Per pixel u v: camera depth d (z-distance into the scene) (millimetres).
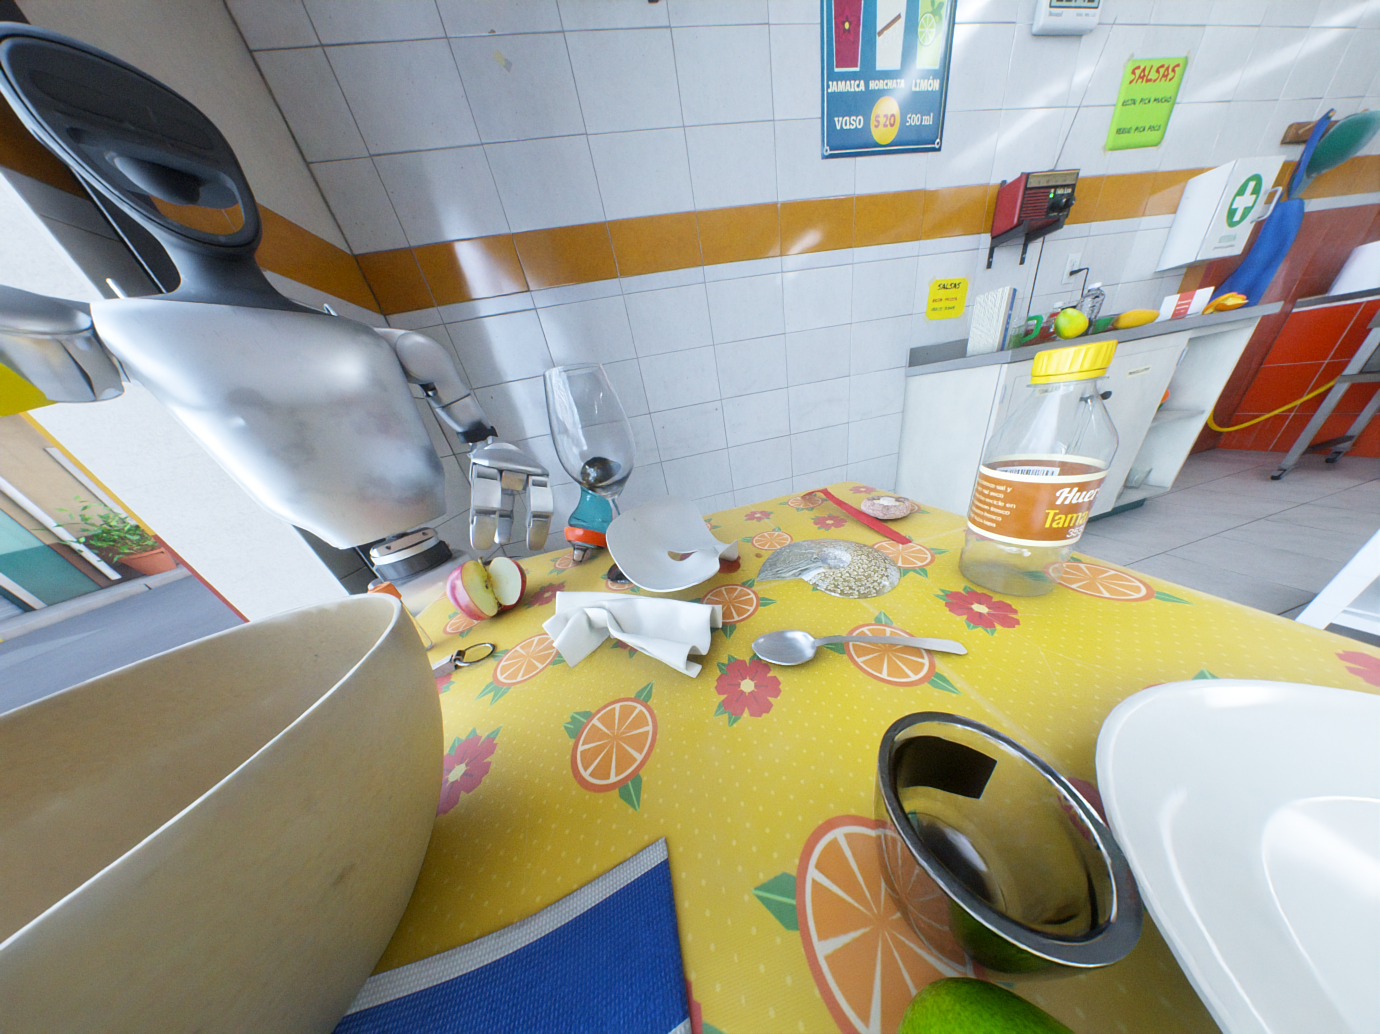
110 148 239
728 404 1186
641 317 1011
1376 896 77
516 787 153
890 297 1148
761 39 801
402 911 106
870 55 855
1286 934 75
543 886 116
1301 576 943
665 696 189
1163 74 1024
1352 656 135
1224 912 77
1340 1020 65
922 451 1302
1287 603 869
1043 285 1253
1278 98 1139
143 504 479
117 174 264
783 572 282
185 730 125
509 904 113
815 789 130
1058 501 172
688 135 851
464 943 105
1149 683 142
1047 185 998
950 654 178
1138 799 96
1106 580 207
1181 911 76
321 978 72
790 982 87
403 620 113
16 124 344
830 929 95
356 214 777
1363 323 1447
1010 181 1068
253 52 643
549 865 122
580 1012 88
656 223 918
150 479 469
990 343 998
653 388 1108
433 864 128
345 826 74
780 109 868
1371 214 1462
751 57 812
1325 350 1549
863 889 101
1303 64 1106
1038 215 1035
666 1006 86
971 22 872
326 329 332
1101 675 150
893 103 910
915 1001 66
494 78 734
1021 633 182
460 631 299
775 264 1027
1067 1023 74
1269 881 83
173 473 472
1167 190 1197
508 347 967
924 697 158
